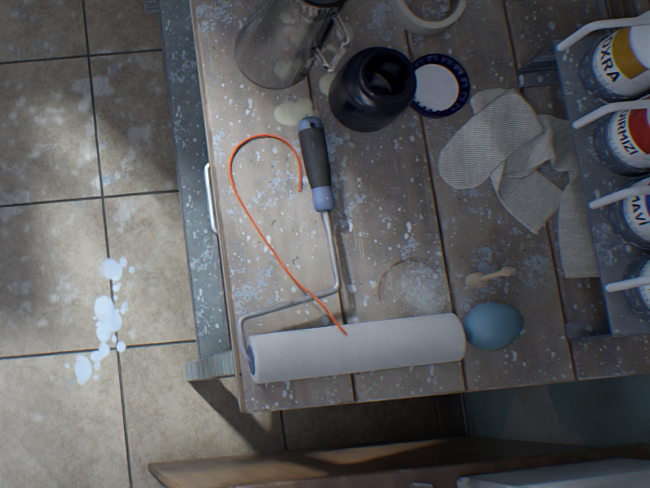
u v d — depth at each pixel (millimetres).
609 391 1492
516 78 1355
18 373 2139
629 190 995
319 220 1315
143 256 2191
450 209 1317
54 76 2281
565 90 1216
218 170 1330
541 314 1287
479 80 1355
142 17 2311
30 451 2104
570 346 1281
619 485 1183
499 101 1331
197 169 2007
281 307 1260
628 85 1155
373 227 1312
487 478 1307
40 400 2126
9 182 2228
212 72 1359
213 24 1374
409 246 1307
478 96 1341
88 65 2289
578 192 1309
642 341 1278
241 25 1373
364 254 1305
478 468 1370
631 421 1439
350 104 1272
